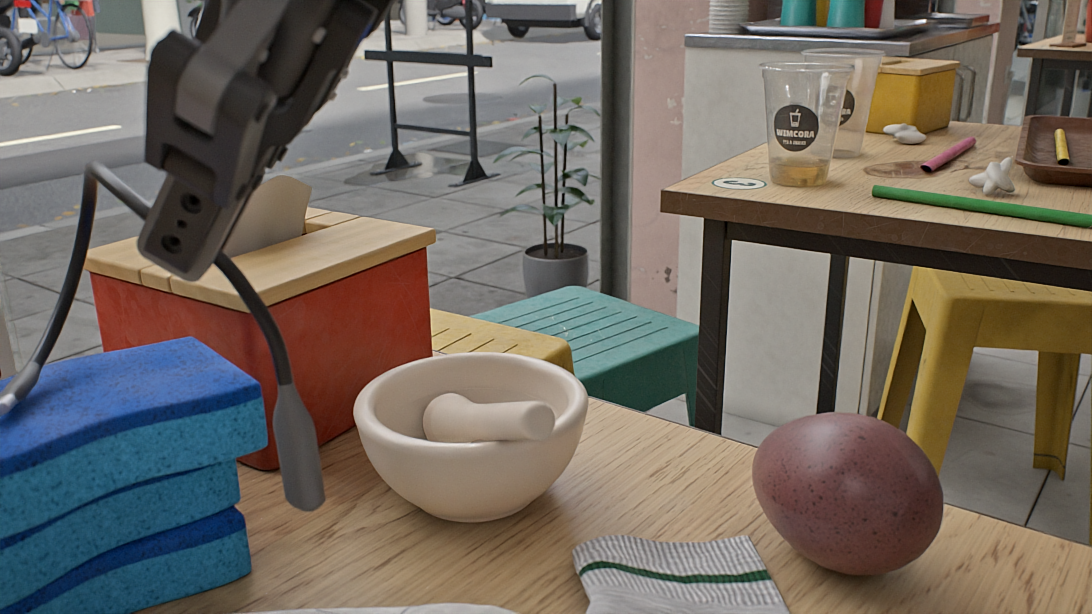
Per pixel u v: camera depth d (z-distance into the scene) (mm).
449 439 414
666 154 2189
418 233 496
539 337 1006
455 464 365
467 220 3729
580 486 427
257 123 218
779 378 2008
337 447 464
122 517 336
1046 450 1841
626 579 339
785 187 982
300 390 444
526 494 386
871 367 1883
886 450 337
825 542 339
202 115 211
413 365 441
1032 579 357
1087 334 1444
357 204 4009
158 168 247
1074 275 833
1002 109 4635
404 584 361
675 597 337
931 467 342
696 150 1974
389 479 387
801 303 1931
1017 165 1075
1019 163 987
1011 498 1758
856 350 1889
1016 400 2149
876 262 1817
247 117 206
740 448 458
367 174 4577
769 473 361
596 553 356
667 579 350
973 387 2218
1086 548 375
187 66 202
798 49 1781
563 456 388
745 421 2071
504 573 366
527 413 331
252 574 368
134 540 343
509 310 1440
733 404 2093
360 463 449
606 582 332
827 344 1514
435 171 4621
